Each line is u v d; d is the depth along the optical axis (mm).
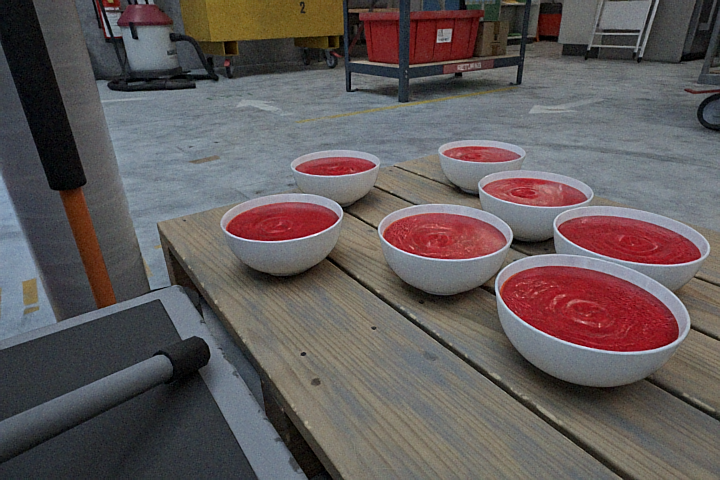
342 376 379
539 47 5237
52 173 389
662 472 295
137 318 340
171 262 668
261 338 427
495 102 2168
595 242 467
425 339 420
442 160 737
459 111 1994
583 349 308
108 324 334
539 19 6101
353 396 359
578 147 1430
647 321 348
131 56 2891
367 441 321
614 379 318
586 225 504
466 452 311
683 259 432
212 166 1345
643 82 2621
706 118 1587
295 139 1615
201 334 326
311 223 527
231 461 228
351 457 310
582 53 4153
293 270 498
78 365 295
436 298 480
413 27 2190
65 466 228
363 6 4390
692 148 1388
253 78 3262
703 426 326
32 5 349
